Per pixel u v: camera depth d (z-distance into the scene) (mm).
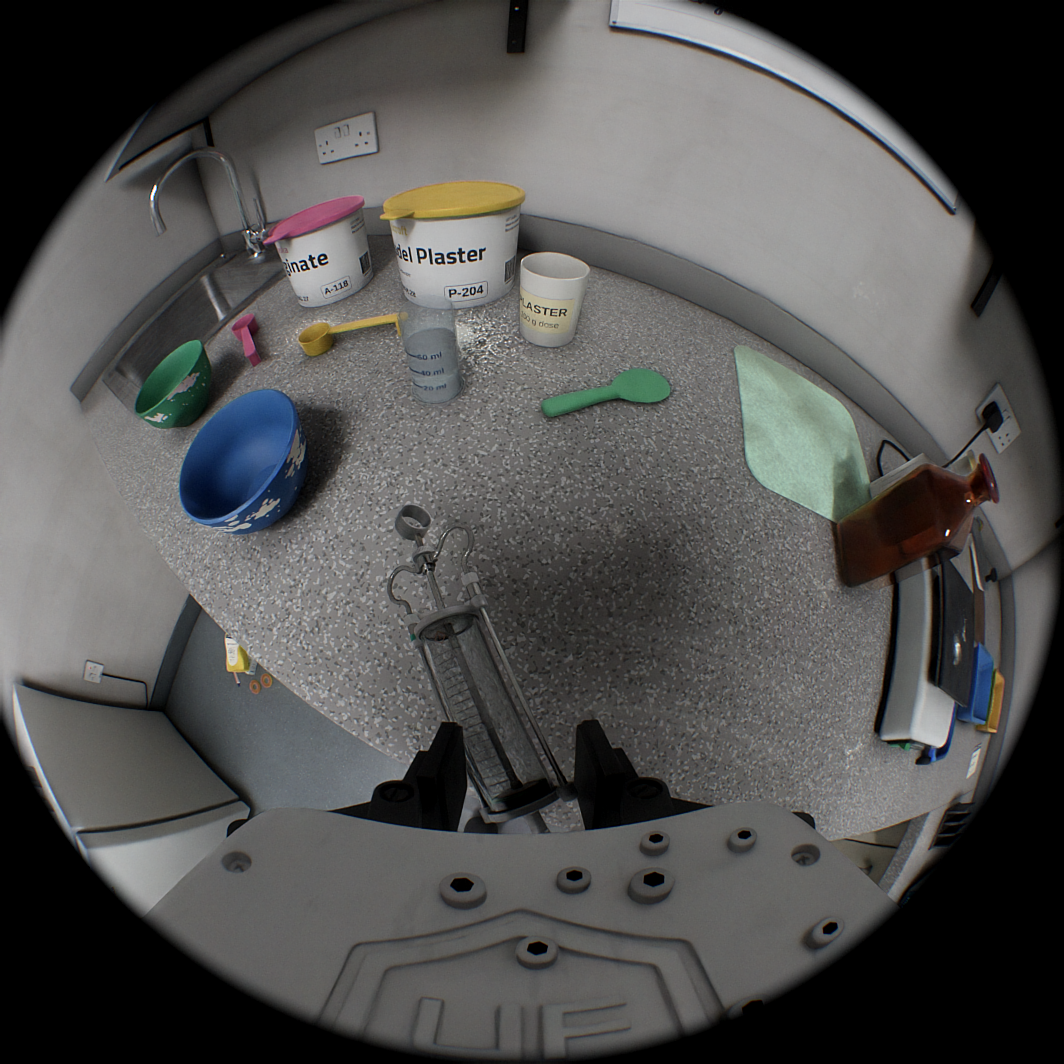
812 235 216
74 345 241
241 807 650
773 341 375
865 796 136
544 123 240
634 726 193
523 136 266
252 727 861
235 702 889
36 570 240
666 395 303
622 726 193
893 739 136
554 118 229
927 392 241
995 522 207
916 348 213
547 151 281
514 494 258
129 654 638
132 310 382
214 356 333
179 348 252
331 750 873
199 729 807
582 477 266
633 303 379
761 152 160
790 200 195
